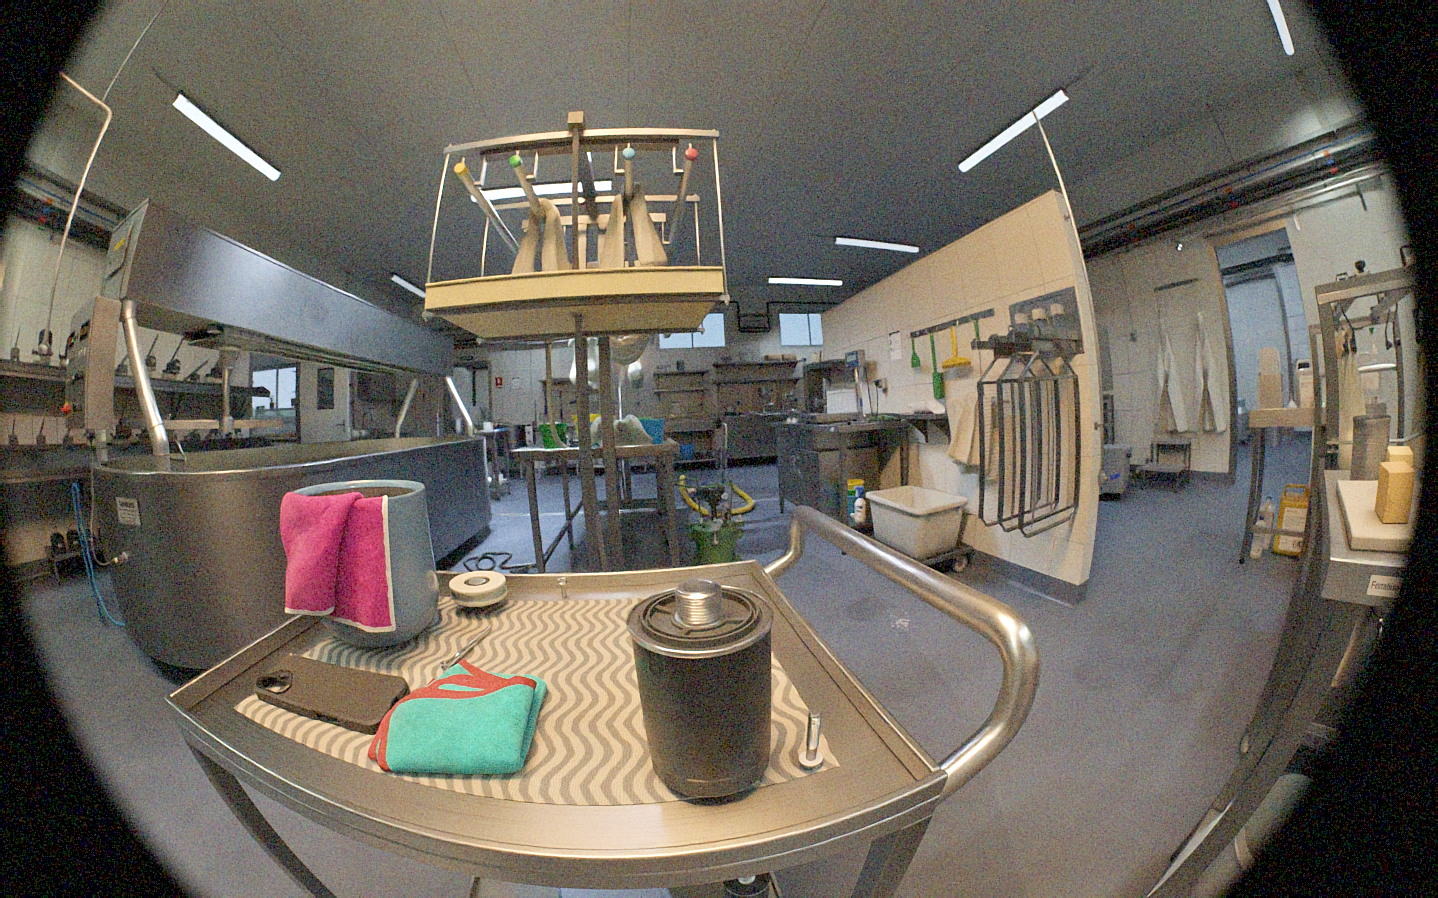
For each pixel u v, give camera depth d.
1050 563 1.425
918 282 2.475
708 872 0.112
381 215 3.488
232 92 0.992
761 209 4.667
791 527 0.539
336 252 3.970
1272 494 0.972
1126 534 1.694
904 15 1.670
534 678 0.268
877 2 1.609
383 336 2.520
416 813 0.113
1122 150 2.266
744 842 0.119
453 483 2.551
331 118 1.835
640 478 6.465
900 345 2.741
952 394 2.229
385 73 1.679
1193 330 1.994
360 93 1.747
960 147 3.051
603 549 1.805
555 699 0.262
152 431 0.492
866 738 0.203
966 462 1.836
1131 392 2.827
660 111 2.794
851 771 0.174
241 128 1.344
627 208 1.644
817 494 2.973
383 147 2.434
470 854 0.094
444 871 0.355
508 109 2.472
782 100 2.691
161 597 0.401
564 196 3.996
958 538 2.138
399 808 0.111
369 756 0.138
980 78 2.078
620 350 2.864
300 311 1.569
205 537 0.629
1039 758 0.573
